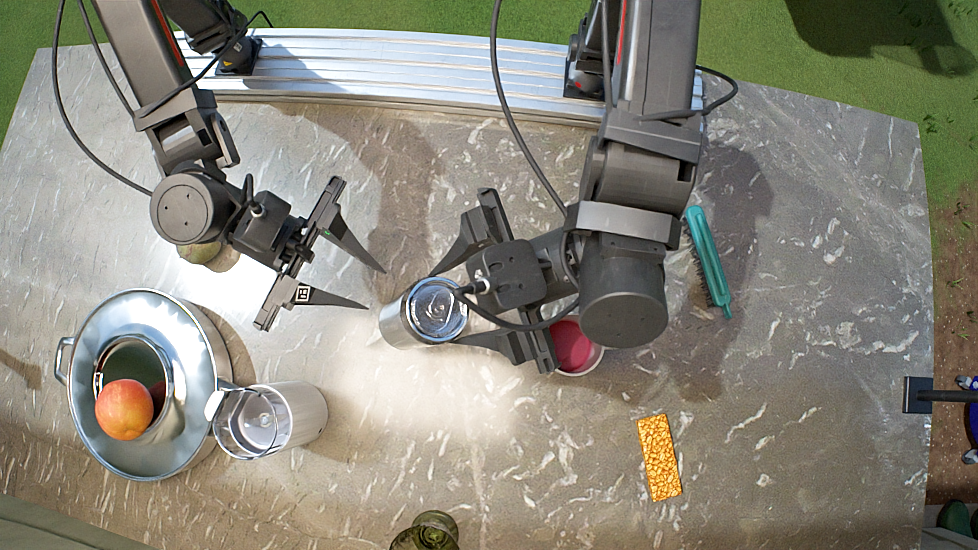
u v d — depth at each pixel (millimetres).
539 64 770
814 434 706
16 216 780
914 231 762
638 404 719
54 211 780
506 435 713
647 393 722
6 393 721
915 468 691
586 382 726
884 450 698
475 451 710
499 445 711
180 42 790
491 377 728
